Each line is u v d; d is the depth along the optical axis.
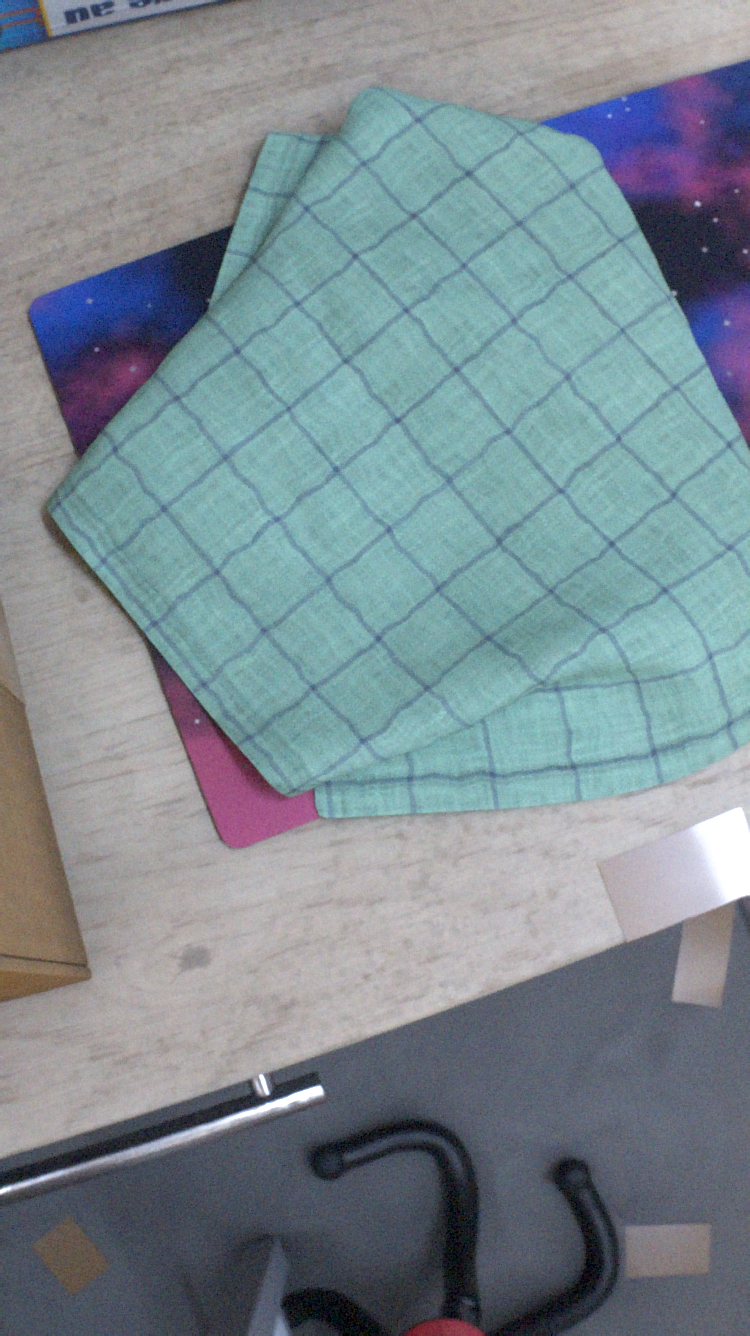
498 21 0.494
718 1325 1.184
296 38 0.492
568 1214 1.214
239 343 0.434
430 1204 1.217
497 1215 1.214
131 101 0.484
